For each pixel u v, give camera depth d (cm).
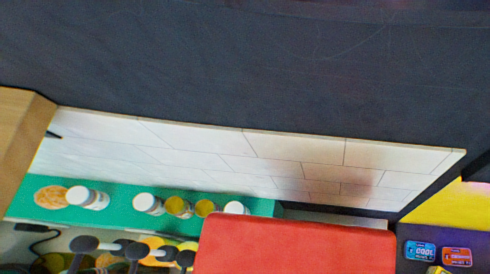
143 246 40.1
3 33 22.6
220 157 39.7
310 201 60.1
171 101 27.8
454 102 23.1
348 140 30.8
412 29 16.9
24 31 22.0
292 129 30.6
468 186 42.1
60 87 28.6
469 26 15.5
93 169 54.1
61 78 27.0
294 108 26.4
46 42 22.7
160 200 58.4
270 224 25.9
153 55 21.9
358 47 18.6
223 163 42.1
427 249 69.9
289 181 47.5
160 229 59.9
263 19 17.4
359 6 14.8
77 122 34.3
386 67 20.0
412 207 58.0
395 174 38.8
